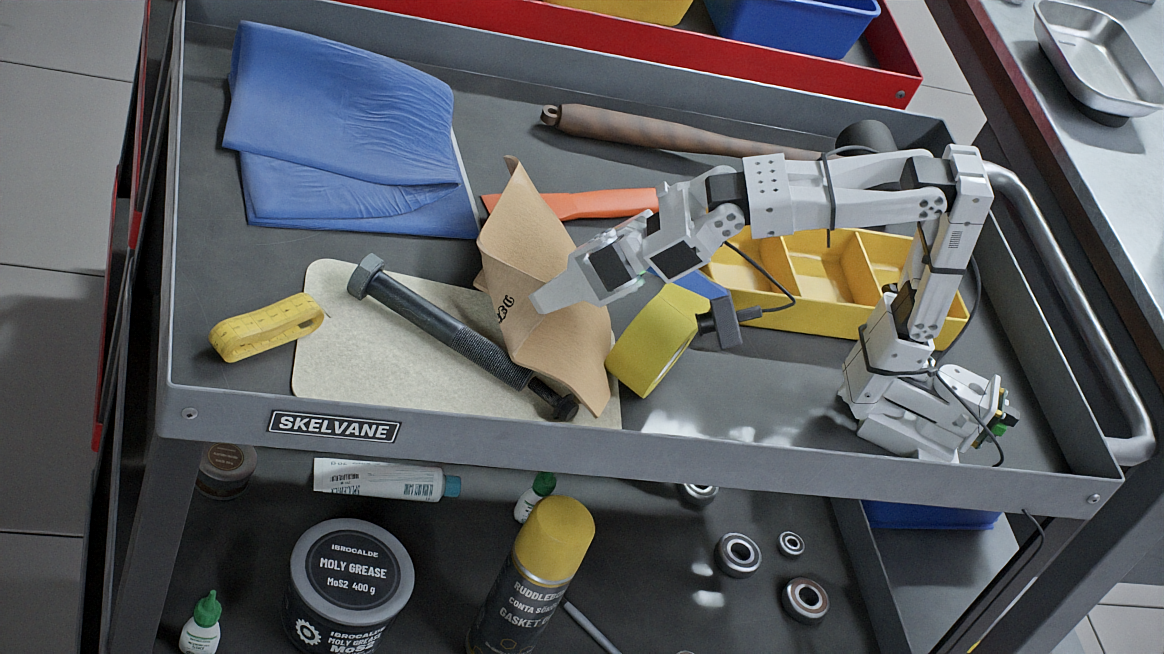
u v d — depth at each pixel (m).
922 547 2.065
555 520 1.202
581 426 1.028
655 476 1.080
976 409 1.143
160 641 1.227
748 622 1.446
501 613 1.258
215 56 1.250
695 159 1.376
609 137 1.334
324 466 1.399
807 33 1.544
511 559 1.231
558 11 1.399
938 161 1.032
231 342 1.009
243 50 1.225
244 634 1.257
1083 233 1.405
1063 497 1.184
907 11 3.554
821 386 1.212
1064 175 1.441
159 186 1.388
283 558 1.322
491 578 1.381
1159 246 1.372
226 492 1.333
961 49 1.657
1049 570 1.406
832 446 1.167
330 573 1.238
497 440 1.023
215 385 1.006
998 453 1.227
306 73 1.236
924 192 1.009
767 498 1.571
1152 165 1.476
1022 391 1.296
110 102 2.408
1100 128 1.494
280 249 1.116
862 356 1.150
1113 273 1.359
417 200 1.193
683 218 1.029
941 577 2.037
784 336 1.241
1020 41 1.570
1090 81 1.529
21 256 2.122
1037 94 1.500
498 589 1.255
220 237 1.105
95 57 2.472
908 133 1.492
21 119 2.313
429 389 1.065
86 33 2.507
